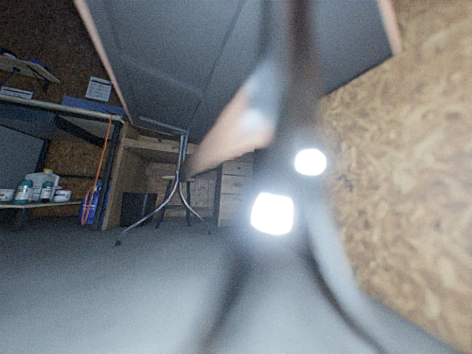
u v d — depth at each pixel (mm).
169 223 1196
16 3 1380
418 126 335
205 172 1733
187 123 772
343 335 277
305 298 375
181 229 1019
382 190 391
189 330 272
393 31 299
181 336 259
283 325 292
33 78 1337
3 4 1347
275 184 76
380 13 272
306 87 108
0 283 373
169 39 352
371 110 437
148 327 273
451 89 294
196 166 382
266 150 1172
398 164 364
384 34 305
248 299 55
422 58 340
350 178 479
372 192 413
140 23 322
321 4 263
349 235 465
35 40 1385
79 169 1346
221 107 589
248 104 155
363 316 122
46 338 244
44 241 671
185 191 1625
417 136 335
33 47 1372
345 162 502
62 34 1465
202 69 433
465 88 278
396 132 374
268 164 86
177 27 326
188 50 377
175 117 717
